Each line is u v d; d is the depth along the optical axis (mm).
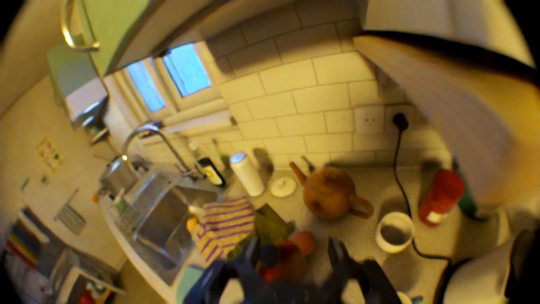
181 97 755
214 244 447
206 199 758
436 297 123
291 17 292
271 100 465
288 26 309
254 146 619
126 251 520
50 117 768
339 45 299
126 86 808
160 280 385
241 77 445
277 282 95
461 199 227
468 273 82
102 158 1325
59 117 880
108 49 133
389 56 92
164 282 378
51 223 690
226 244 430
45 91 645
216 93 665
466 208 206
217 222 481
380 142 416
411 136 358
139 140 970
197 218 826
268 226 456
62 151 942
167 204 790
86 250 1017
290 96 435
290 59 365
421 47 74
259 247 158
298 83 402
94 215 1238
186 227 795
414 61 55
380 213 360
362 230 348
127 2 83
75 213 998
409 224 263
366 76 321
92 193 1262
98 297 741
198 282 91
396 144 396
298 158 580
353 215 391
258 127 551
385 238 296
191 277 370
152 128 562
